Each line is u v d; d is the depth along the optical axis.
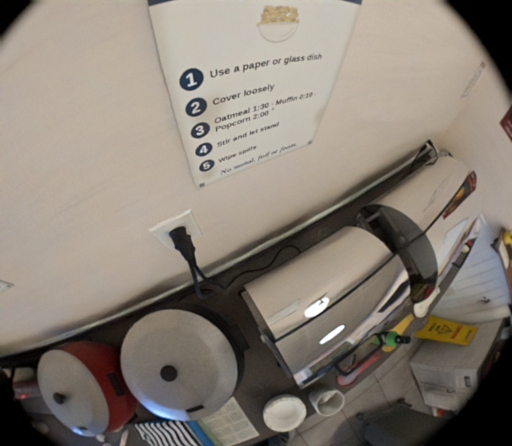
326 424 1.108
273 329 0.400
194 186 0.267
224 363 0.419
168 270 0.503
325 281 0.449
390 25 0.148
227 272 0.783
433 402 0.876
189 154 0.210
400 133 0.489
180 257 0.464
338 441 1.004
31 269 0.213
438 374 0.878
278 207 0.497
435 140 0.961
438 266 0.417
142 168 0.196
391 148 0.568
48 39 0.061
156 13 0.085
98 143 0.146
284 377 0.630
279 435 0.903
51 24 0.054
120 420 0.377
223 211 0.371
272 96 0.192
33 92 0.080
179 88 0.141
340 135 0.335
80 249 0.246
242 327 0.715
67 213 0.184
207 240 0.455
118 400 0.403
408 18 0.137
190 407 0.361
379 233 0.625
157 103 0.146
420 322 0.674
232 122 0.200
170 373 0.370
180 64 0.125
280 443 0.793
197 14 0.097
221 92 0.163
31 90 0.078
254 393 0.606
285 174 0.364
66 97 0.100
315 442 1.029
